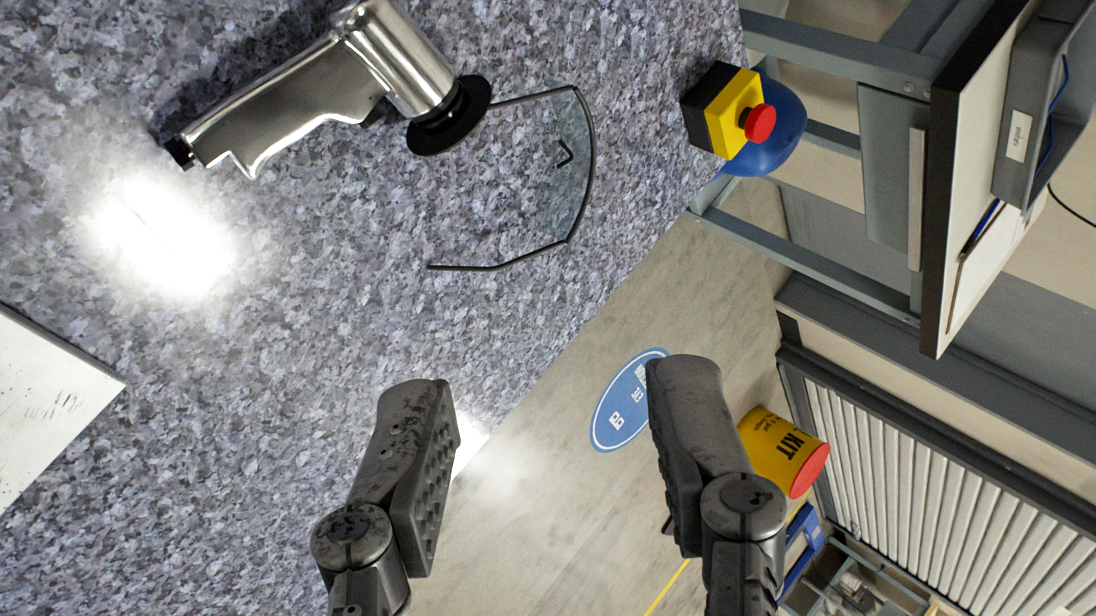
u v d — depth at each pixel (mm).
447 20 554
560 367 2245
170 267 494
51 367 451
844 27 1614
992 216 1284
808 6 1637
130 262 474
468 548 2352
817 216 2664
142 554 582
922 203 1140
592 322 2254
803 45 1077
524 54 619
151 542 582
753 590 92
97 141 429
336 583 102
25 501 496
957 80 913
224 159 486
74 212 438
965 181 1078
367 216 585
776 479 3362
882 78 1020
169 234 483
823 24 1650
